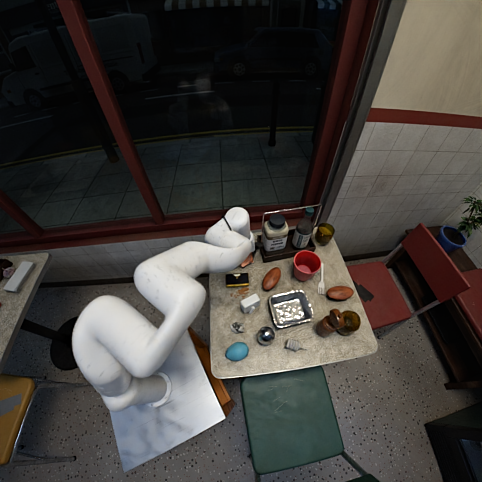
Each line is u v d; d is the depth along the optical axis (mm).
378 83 610
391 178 1038
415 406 1045
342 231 1380
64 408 1066
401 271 1516
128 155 863
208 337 1383
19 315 738
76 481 838
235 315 758
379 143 865
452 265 763
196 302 352
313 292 807
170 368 739
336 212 1218
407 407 1048
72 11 462
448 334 1184
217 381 1088
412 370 1177
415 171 1009
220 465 929
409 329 1348
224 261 496
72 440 963
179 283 349
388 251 1697
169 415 639
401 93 690
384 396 1101
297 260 843
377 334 1346
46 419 1017
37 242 1221
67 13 463
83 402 1098
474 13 474
